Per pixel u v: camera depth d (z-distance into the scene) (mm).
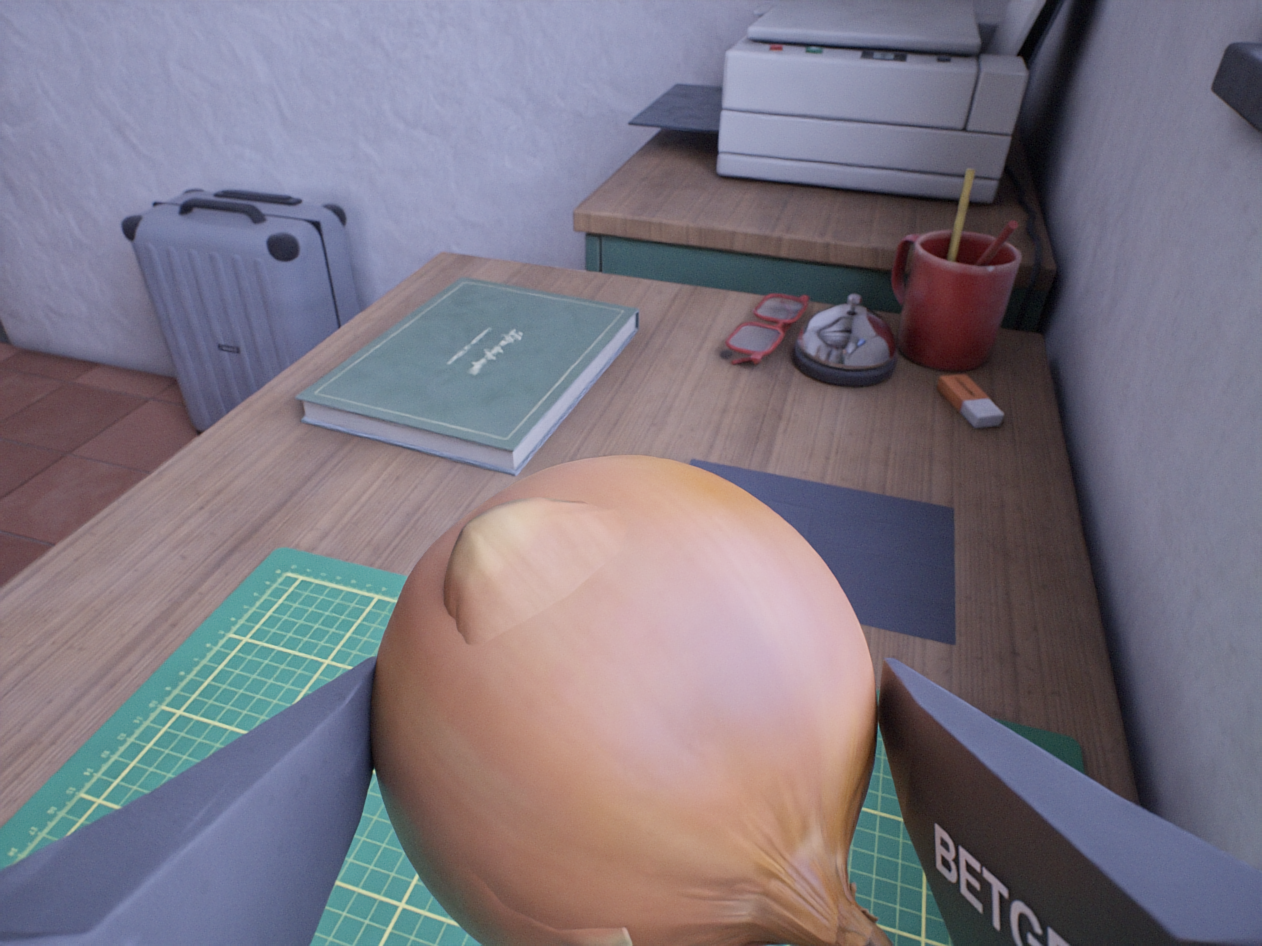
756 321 784
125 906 70
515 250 1668
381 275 1799
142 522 537
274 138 1694
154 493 561
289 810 94
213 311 1653
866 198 922
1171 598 426
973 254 721
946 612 481
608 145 1498
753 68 892
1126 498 517
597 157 1516
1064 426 693
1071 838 78
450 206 1658
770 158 940
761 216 870
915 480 584
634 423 639
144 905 72
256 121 1686
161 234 1588
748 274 871
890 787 386
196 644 450
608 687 95
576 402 659
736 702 96
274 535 528
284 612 470
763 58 884
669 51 1382
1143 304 554
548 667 96
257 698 422
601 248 911
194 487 567
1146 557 468
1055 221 878
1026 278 783
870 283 838
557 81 1464
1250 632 345
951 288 668
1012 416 654
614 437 623
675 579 102
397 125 1598
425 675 104
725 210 884
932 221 865
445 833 100
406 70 1534
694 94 1171
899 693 114
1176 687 402
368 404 614
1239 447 383
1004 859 89
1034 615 481
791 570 109
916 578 504
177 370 1773
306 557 507
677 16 1349
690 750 94
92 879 72
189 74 1673
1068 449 668
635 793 92
